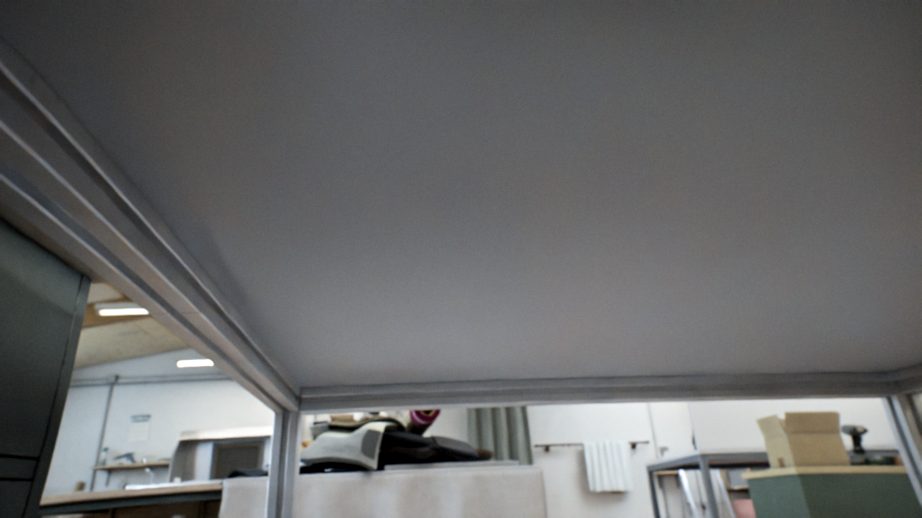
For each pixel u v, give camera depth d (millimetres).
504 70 360
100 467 6970
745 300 799
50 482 7108
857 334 990
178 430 7391
